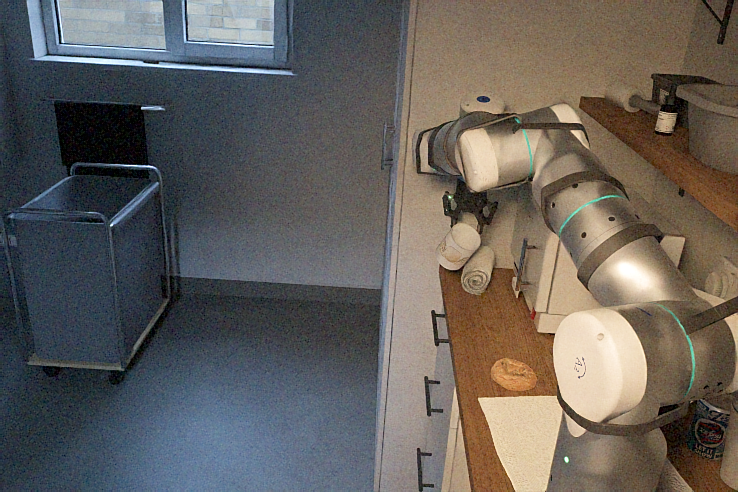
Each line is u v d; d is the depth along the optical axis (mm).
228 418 2605
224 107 3136
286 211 3335
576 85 1701
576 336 739
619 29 1643
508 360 1388
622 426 722
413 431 2159
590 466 767
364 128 3151
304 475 2341
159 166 3265
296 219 3350
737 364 736
